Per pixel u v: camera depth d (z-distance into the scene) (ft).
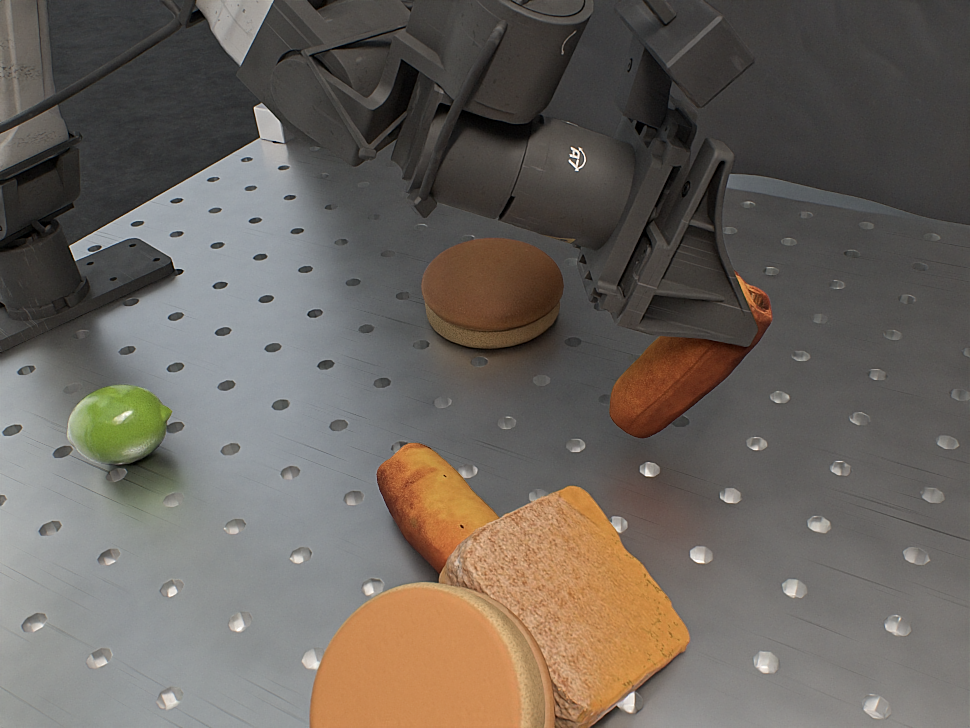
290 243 2.705
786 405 1.989
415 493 1.683
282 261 2.623
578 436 1.951
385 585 1.664
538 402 2.049
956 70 2.357
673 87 2.763
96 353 2.312
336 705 1.297
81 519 1.849
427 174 1.426
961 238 2.486
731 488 1.803
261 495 1.870
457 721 1.222
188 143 11.074
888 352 2.114
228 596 1.668
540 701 1.243
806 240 2.531
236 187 3.029
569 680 1.345
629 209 1.470
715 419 1.967
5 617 1.666
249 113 11.731
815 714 1.416
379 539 1.754
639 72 1.431
